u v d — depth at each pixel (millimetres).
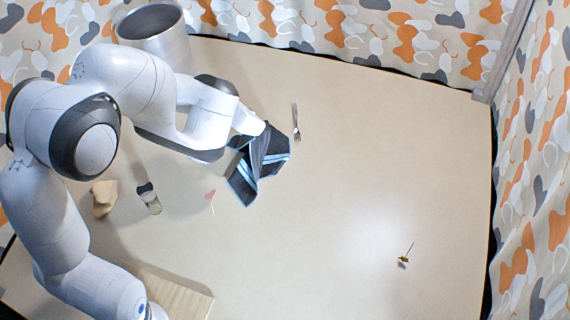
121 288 608
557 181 716
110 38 1374
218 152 829
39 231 472
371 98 1397
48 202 470
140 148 1291
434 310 939
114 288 604
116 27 1254
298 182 1193
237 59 1547
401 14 1295
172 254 1061
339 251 1056
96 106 455
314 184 1187
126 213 1141
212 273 1027
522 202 901
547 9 899
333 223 1107
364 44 1429
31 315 932
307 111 1365
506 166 1082
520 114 1052
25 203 442
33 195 447
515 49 1157
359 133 1300
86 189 1196
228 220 1122
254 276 1020
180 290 987
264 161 1242
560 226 660
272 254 1057
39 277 617
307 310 961
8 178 437
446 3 1176
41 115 437
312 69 1497
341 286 996
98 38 1300
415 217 1108
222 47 1600
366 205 1138
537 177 830
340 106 1376
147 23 1400
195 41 1636
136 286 632
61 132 421
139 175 1224
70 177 448
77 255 546
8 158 1024
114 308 592
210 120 800
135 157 1268
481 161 1218
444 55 1358
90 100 457
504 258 905
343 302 970
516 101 1122
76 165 437
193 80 823
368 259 1038
